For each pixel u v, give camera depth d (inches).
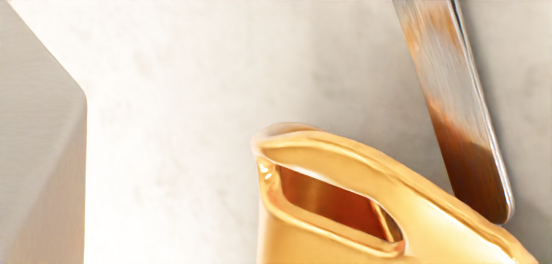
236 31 9.46
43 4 10.49
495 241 7.56
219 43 9.59
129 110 10.35
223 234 10.23
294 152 7.93
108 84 10.38
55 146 2.34
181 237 10.51
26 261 2.14
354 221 9.20
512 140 8.47
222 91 9.73
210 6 9.52
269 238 8.67
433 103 8.57
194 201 10.29
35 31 10.65
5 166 2.24
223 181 10.04
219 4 9.46
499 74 8.36
